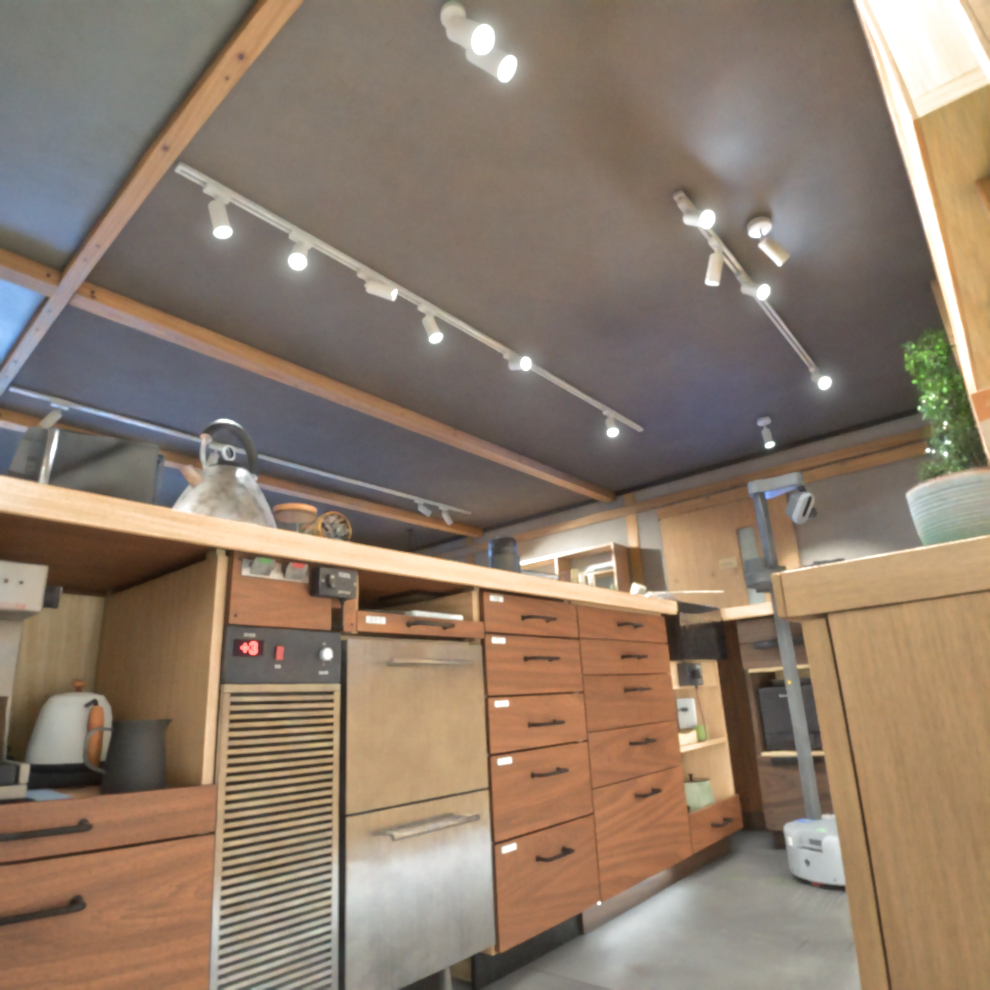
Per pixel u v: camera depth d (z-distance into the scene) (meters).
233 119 1.880
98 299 2.570
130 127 1.872
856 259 2.671
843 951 1.404
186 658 1.105
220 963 0.917
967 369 1.784
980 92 0.640
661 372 3.581
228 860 0.970
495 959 1.412
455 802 1.347
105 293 2.598
